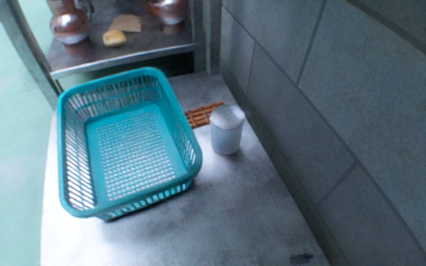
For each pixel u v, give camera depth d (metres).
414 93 0.253
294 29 0.441
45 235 0.463
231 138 0.542
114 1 1.241
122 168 0.571
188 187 0.532
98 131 0.647
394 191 0.313
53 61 0.869
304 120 0.490
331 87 0.390
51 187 0.535
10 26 0.475
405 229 0.303
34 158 0.832
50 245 0.451
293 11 0.428
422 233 0.276
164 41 0.953
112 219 0.493
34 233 0.660
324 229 0.512
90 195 0.526
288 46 0.475
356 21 0.304
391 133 0.298
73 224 0.482
